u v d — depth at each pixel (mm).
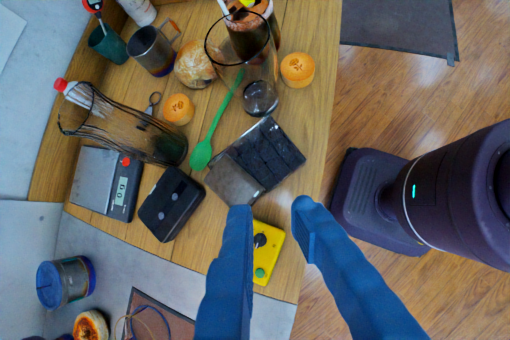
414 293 889
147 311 348
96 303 382
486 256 270
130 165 395
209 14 448
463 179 296
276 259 301
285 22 393
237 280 104
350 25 1244
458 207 305
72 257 384
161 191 353
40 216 402
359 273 100
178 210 338
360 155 923
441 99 1024
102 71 499
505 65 946
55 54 385
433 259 897
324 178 1121
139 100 449
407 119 1060
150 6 467
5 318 337
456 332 791
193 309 332
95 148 425
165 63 413
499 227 248
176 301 342
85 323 345
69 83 422
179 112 384
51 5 348
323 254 131
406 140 1043
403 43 1133
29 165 377
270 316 300
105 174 402
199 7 462
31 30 328
